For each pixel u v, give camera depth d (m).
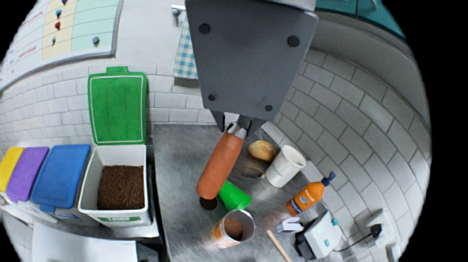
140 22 0.290
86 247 0.181
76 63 0.264
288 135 0.579
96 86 0.339
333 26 0.135
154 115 0.573
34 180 0.164
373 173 0.193
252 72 0.067
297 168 0.398
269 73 0.063
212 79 0.080
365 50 0.110
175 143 0.536
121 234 0.393
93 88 0.336
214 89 0.088
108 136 0.445
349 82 0.264
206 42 0.057
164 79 0.480
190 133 0.619
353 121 0.277
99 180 0.425
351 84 0.258
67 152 0.333
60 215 0.221
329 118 0.375
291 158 0.495
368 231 0.144
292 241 0.294
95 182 0.384
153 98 0.517
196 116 0.664
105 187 0.417
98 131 0.415
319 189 0.296
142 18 0.282
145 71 0.427
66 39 0.166
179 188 0.380
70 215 0.239
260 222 0.344
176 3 0.281
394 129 0.111
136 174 0.541
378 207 0.140
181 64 0.413
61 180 0.246
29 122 0.215
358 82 0.226
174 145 0.525
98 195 0.386
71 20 0.127
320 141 0.421
